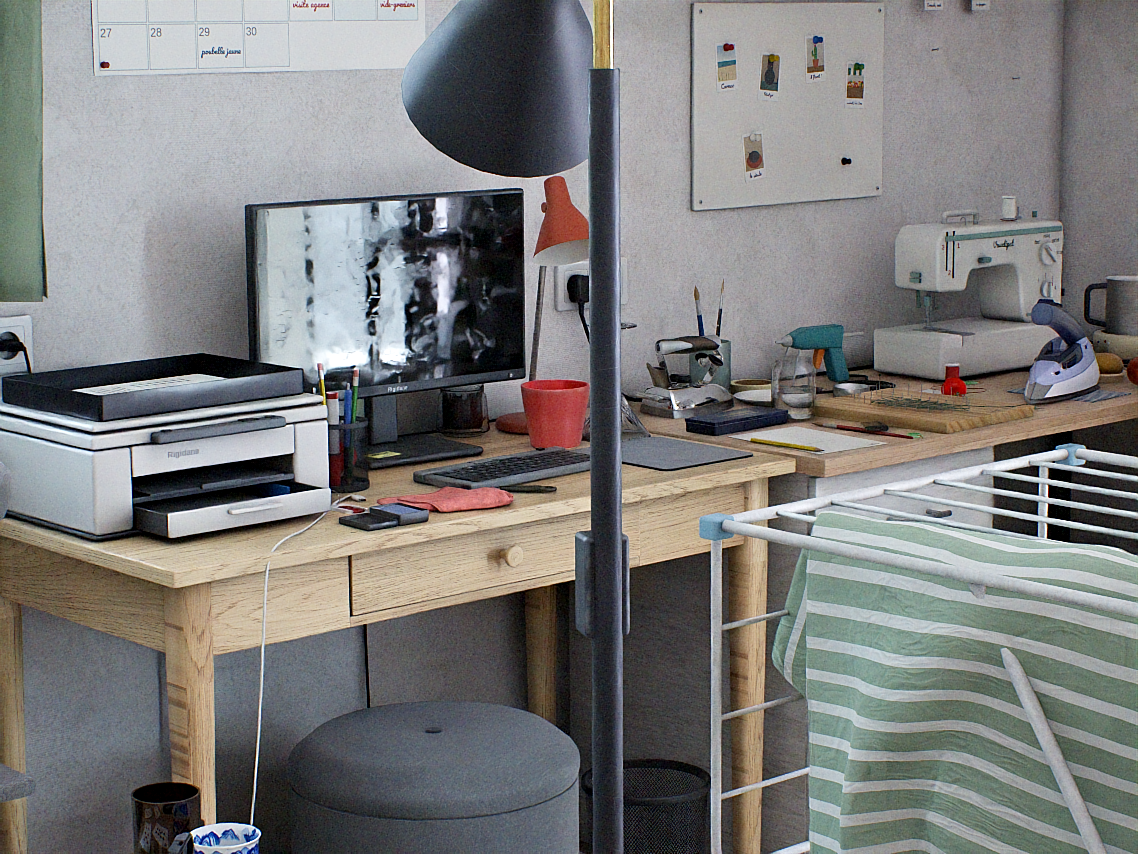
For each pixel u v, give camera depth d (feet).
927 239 14.419
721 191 14.121
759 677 12.159
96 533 10.149
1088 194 16.135
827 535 7.474
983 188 15.770
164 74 11.569
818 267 14.803
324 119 12.221
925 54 15.232
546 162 5.784
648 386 13.377
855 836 7.170
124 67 11.407
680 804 12.455
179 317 11.787
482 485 11.184
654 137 13.758
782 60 14.332
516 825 11.075
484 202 12.257
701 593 12.751
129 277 11.573
